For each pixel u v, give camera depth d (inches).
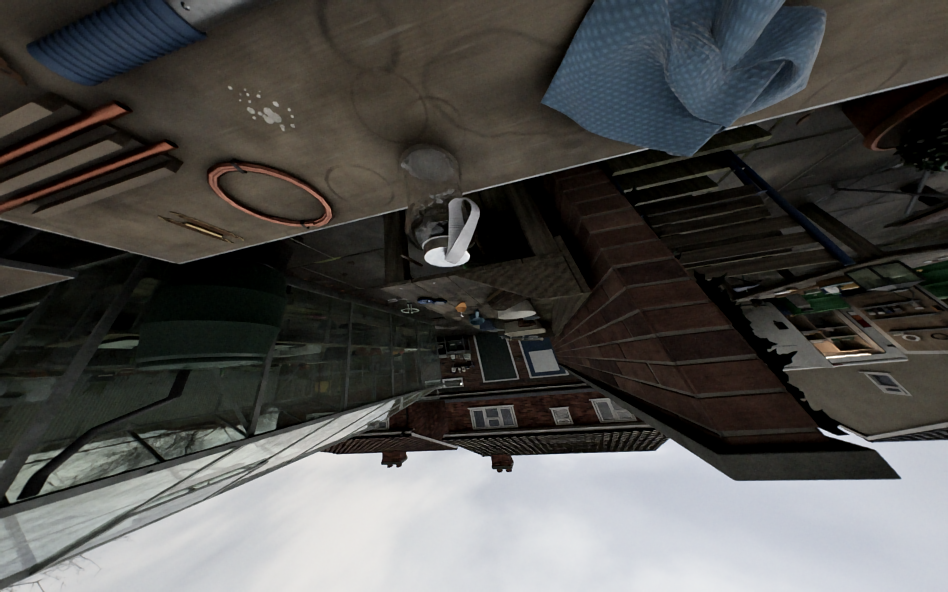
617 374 27.95
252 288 41.50
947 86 25.25
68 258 49.70
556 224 30.37
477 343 264.01
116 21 5.41
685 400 14.77
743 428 12.42
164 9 5.28
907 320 133.44
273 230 14.20
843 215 68.82
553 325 59.63
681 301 16.00
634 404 23.28
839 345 163.39
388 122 8.75
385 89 7.72
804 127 36.88
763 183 27.08
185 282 37.15
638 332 17.97
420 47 6.80
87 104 7.27
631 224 19.74
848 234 54.40
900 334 136.36
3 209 10.19
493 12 6.27
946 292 130.17
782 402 12.53
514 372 240.43
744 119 10.21
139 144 8.39
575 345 51.29
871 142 31.58
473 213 5.62
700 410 13.54
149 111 7.62
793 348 134.45
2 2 5.30
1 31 5.71
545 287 21.35
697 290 16.09
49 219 11.54
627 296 17.54
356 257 62.39
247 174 10.26
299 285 70.49
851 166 47.35
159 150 8.44
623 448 374.08
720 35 6.66
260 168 9.75
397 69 7.24
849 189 52.34
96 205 11.02
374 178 11.20
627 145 10.89
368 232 51.93
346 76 7.27
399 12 6.09
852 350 151.29
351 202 12.59
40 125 7.51
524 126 9.46
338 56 6.80
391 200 12.76
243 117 8.08
